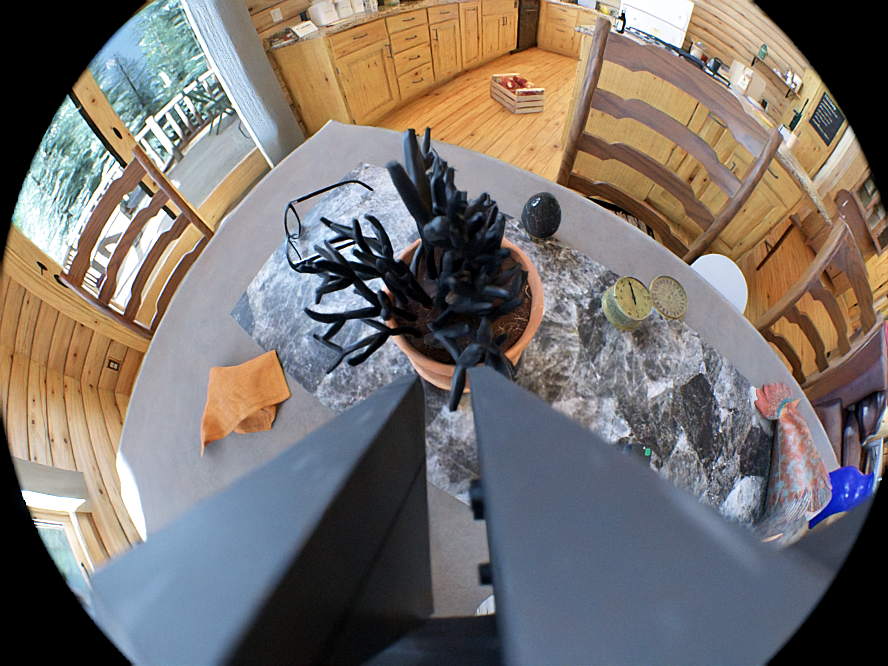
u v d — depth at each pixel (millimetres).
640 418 304
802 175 340
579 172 1413
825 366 286
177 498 289
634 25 1128
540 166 1431
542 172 1413
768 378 292
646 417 304
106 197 270
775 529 130
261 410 328
